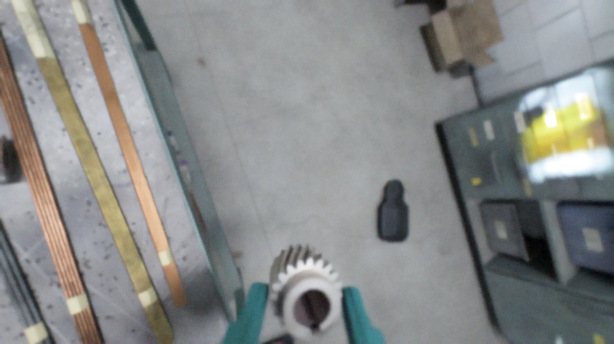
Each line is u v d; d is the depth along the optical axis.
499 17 1.535
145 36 0.689
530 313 1.362
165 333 0.252
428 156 1.559
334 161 1.274
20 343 0.219
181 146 0.776
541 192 1.130
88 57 0.253
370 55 1.420
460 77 1.744
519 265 1.440
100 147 0.252
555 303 1.229
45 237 0.221
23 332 0.220
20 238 0.224
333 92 1.300
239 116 1.090
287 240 1.142
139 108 0.268
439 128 1.580
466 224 1.628
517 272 1.389
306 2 1.269
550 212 1.181
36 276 0.226
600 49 1.210
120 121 0.250
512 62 1.547
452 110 1.685
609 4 1.144
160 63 0.767
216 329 0.285
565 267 1.205
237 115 1.086
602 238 1.074
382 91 1.439
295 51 1.224
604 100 0.868
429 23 1.647
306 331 0.118
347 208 1.287
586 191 0.989
